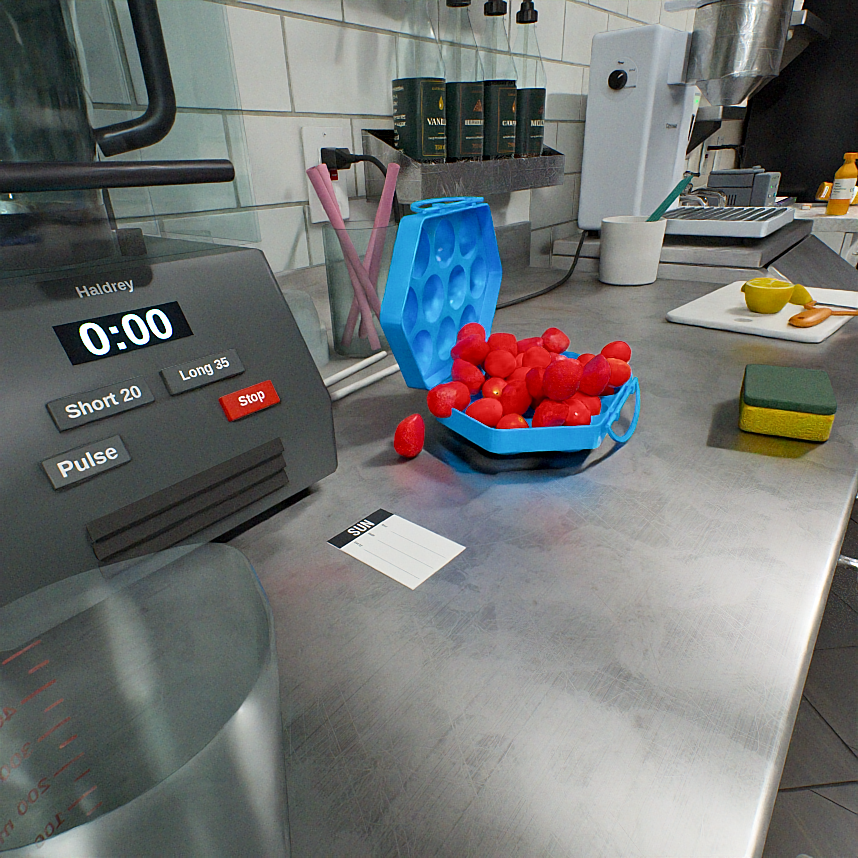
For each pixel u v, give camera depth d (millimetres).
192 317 372
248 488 389
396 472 472
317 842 223
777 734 258
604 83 1161
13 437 295
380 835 224
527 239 1240
